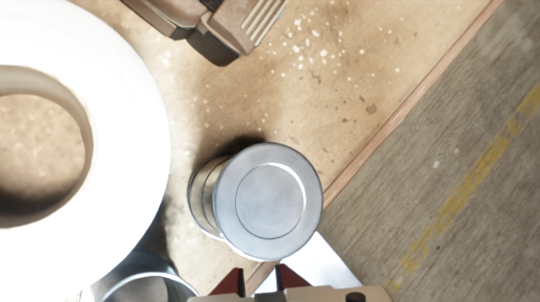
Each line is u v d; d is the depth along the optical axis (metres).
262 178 0.317
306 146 0.423
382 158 1.507
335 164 0.432
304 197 0.327
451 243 1.582
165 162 0.275
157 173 0.273
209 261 0.389
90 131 0.275
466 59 1.639
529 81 1.733
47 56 0.255
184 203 0.385
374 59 0.451
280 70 0.418
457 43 0.486
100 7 0.370
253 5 0.336
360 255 1.464
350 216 1.459
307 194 0.327
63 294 0.254
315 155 0.426
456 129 1.611
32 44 0.253
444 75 1.604
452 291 1.574
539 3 1.768
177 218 0.382
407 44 0.465
